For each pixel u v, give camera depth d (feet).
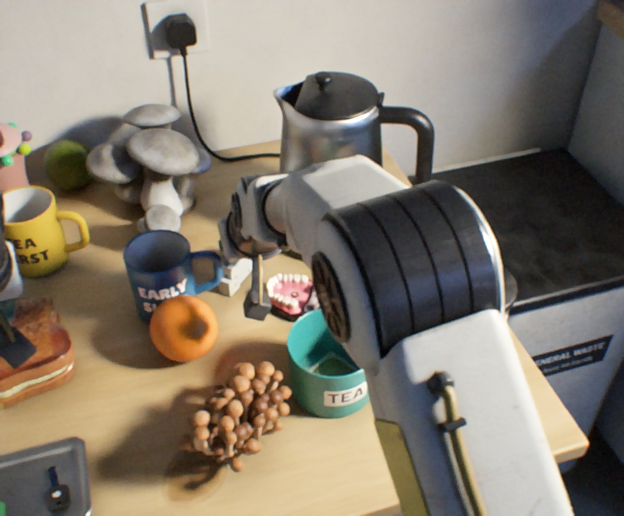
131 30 3.392
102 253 3.295
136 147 3.150
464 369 1.196
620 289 3.730
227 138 3.934
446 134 4.392
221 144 3.947
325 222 1.269
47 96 3.474
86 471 2.432
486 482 1.173
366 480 2.455
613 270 3.641
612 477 5.148
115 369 2.807
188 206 3.489
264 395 2.414
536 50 4.191
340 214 1.243
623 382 4.664
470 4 3.859
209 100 3.752
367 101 2.909
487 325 1.216
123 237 3.376
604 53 4.190
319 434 2.589
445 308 1.200
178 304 2.718
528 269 3.649
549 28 4.119
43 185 3.670
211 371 2.799
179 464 2.500
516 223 3.913
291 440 2.571
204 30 3.468
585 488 5.086
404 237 1.191
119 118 3.663
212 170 3.762
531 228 3.882
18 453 2.491
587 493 5.058
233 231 2.518
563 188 4.139
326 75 2.918
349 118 2.846
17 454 2.492
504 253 3.737
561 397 4.284
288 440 2.571
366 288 1.191
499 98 4.338
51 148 3.513
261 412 2.361
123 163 3.222
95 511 2.375
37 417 2.645
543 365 3.979
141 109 3.319
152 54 3.499
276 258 3.269
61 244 3.170
